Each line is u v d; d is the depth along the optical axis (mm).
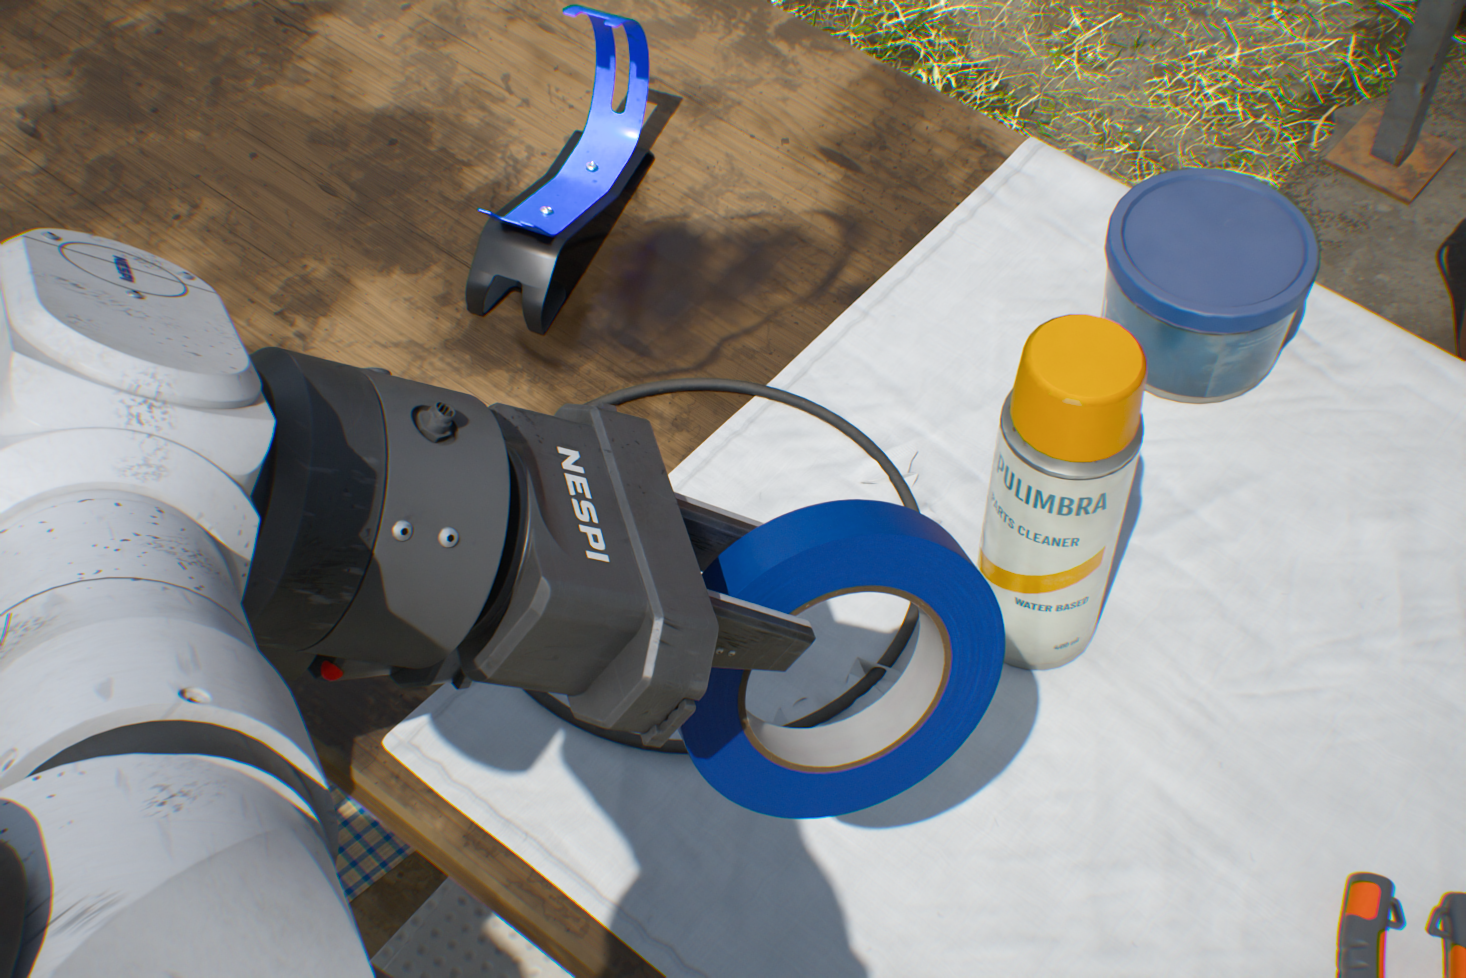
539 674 629
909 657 1029
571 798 979
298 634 579
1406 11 2655
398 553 574
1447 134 2509
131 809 345
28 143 1269
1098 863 957
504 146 1266
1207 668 1025
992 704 1012
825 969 924
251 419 495
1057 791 981
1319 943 932
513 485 617
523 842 965
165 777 356
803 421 1126
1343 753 994
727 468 1106
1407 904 944
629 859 959
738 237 1216
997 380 1145
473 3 1353
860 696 1009
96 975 313
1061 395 867
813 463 1106
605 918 940
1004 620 999
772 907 944
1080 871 955
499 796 980
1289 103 2543
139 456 470
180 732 372
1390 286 2348
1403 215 2421
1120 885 950
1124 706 1011
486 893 964
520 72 1310
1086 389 867
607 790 982
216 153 1263
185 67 1313
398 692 1018
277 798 373
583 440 661
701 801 978
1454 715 1008
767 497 1093
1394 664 1026
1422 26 2307
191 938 328
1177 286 1079
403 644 596
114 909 319
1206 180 1129
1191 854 960
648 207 1232
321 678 852
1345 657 1029
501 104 1290
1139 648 1033
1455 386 1139
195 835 342
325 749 999
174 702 374
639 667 622
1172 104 2551
